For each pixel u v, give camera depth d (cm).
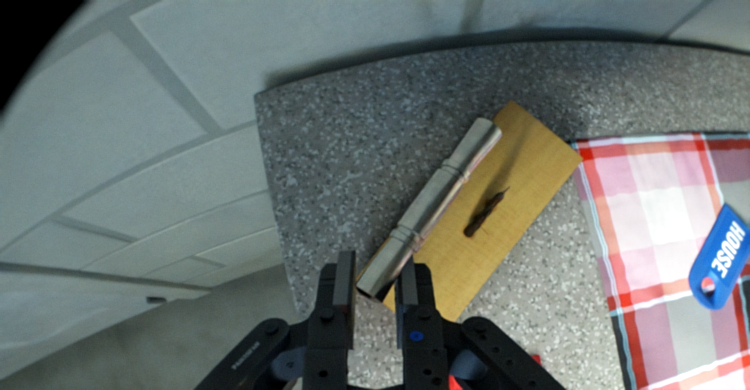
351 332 16.8
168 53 19.0
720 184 32.5
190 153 34.3
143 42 16.8
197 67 22.0
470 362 16.0
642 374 33.0
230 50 21.8
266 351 13.7
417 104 28.2
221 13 17.7
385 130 28.1
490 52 28.4
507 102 29.1
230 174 43.3
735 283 33.3
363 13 22.9
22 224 28.1
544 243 30.8
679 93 31.1
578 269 31.4
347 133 27.7
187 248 64.8
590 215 31.0
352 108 27.5
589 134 30.4
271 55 24.4
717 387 34.5
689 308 33.2
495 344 15.2
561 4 25.8
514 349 15.1
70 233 36.6
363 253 29.0
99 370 105.2
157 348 108.2
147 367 108.2
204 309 109.5
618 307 32.1
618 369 32.8
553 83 29.4
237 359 13.4
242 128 34.2
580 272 31.5
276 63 25.7
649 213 31.7
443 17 25.7
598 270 31.7
